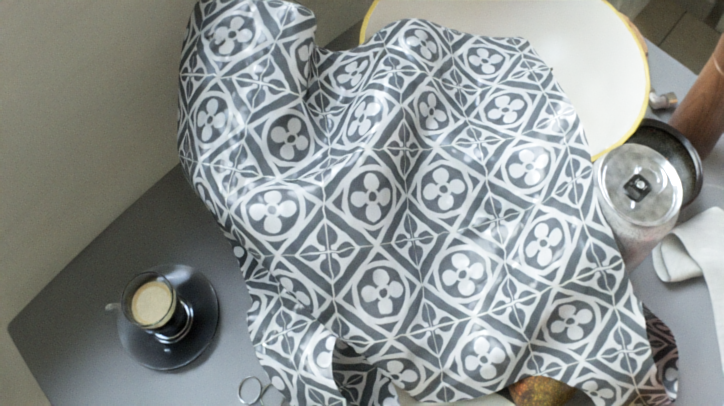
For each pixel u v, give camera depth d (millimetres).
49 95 414
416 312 368
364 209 355
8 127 398
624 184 320
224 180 361
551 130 378
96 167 510
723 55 388
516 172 378
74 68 418
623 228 318
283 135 368
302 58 370
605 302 337
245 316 455
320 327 367
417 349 363
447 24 529
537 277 345
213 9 378
